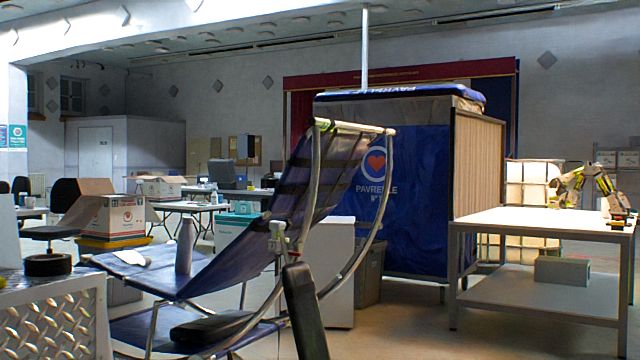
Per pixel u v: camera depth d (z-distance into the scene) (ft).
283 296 12.390
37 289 3.041
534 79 38.159
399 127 14.899
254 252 7.101
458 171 12.937
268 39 45.274
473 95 15.015
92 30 34.940
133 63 57.263
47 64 52.905
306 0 26.426
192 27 30.781
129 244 14.234
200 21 30.073
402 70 35.371
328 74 38.282
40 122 52.463
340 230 12.264
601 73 35.974
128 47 47.900
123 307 14.047
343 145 7.010
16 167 40.930
